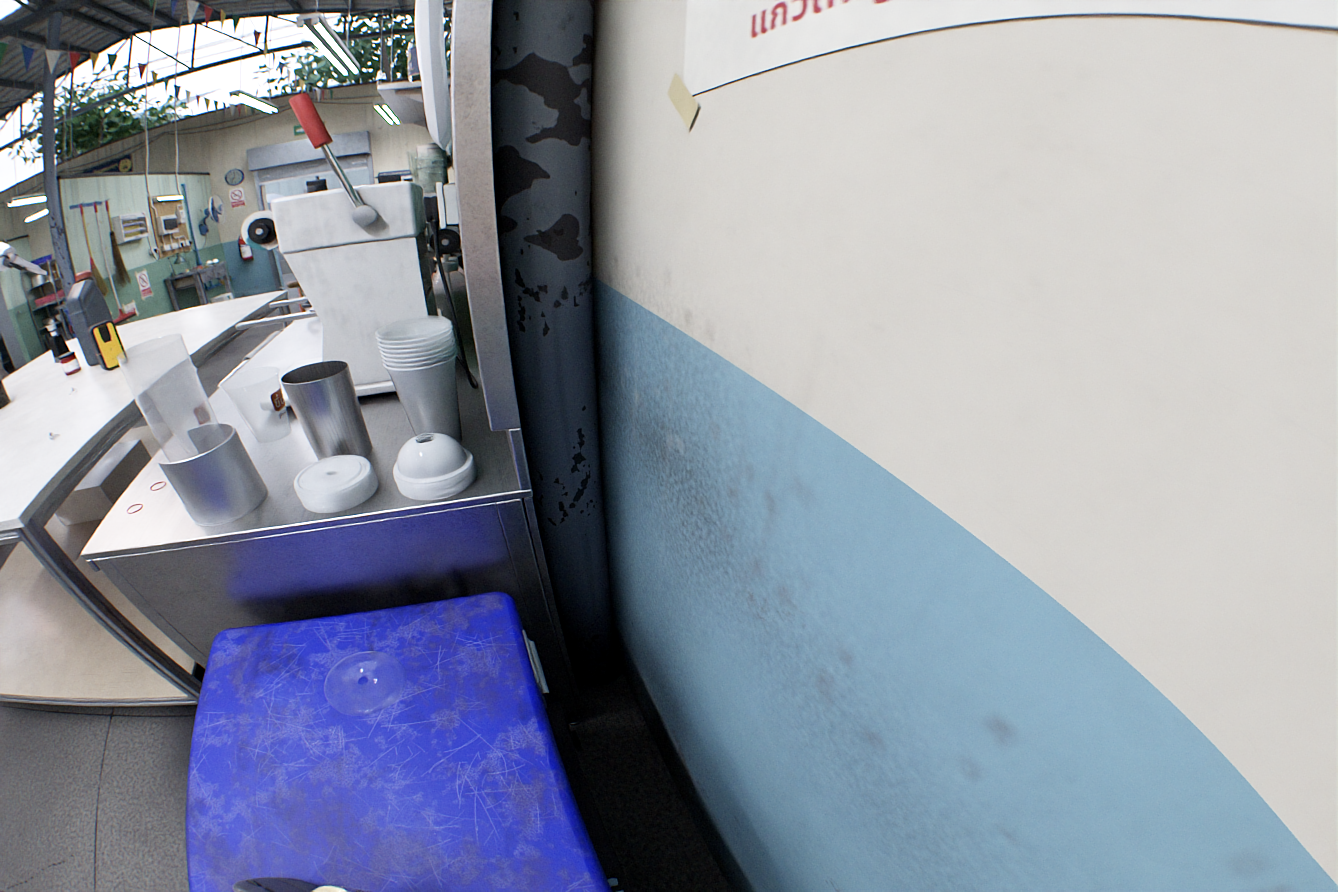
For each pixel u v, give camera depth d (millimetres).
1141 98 70
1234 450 80
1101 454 118
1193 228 76
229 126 3881
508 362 478
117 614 604
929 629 198
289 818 305
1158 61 58
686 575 515
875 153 166
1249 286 67
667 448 488
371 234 652
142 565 443
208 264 4053
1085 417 121
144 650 643
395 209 642
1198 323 83
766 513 325
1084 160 95
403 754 399
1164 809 82
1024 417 142
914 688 209
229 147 4060
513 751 419
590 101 462
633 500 664
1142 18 52
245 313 1477
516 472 564
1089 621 125
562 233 526
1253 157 51
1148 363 99
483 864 305
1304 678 54
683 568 520
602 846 615
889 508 213
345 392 574
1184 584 95
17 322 3322
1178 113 63
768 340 279
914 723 210
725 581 416
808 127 195
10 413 738
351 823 318
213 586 501
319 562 539
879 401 207
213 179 4222
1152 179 80
